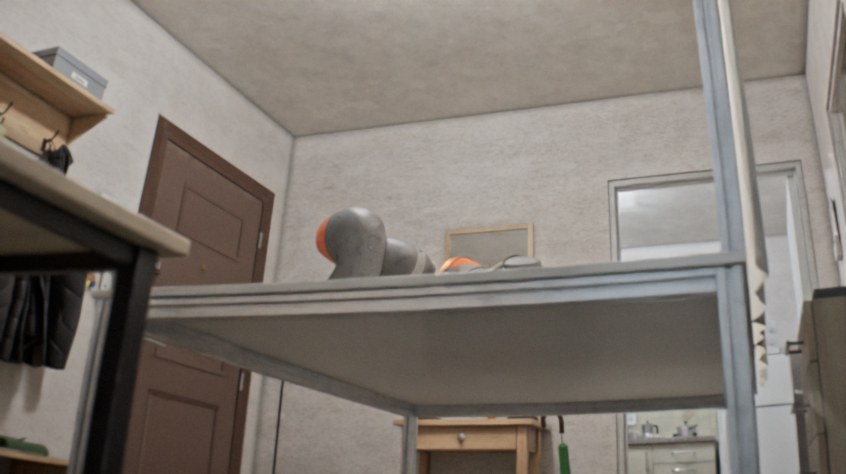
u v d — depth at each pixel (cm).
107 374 103.2
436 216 458.1
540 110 469.1
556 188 443.8
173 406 369.0
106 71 358.0
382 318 165.1
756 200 143.9
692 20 386.6
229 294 151.5
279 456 419.5
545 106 469.1
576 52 415.3
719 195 131.7
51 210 97.2
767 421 548.6
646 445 572.6
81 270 114.9
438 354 200.5
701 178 424.9
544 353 196.6
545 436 384.7
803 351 192.7
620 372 222.2
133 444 338.8
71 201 96.8
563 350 192.8
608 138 448.1
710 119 138.2
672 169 428.4
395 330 175.5
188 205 403.9
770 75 431.7
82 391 152.1
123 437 101.4
